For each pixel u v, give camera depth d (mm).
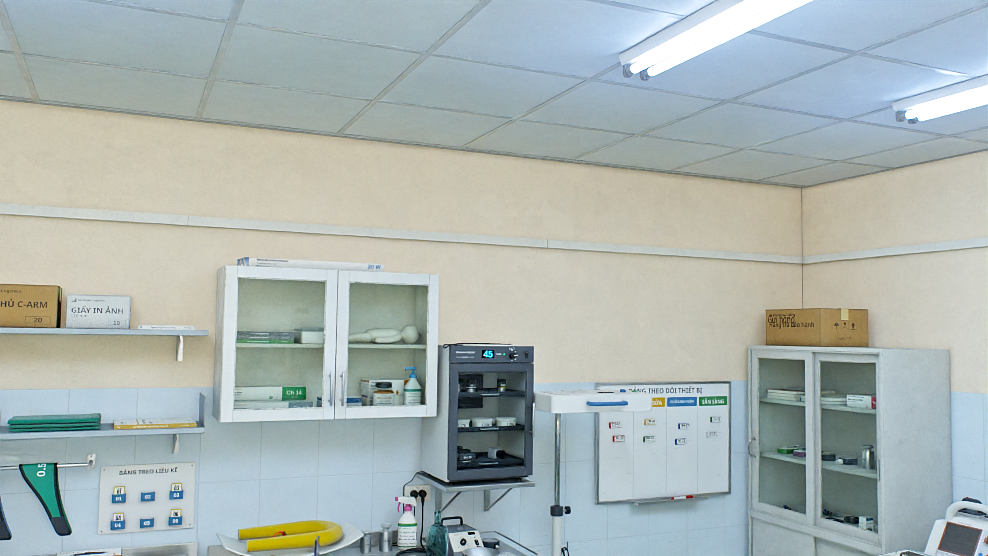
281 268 3355
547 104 3198
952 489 3951
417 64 2743
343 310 3450
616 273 4360
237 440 3542
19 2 2273
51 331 3046
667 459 4408
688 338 4527
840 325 4273
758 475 4527
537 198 4191
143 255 3429
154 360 3426
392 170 3886
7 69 2870
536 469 4111
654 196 4483
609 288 4338
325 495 3682
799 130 3552
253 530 3408
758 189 4780
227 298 3264
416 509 3850
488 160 4091
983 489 3810
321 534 3324
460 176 4026
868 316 4438
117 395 3362
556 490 4006
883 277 4360
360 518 3741
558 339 4200
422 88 3022
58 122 3325
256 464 3569
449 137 3775
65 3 2276
